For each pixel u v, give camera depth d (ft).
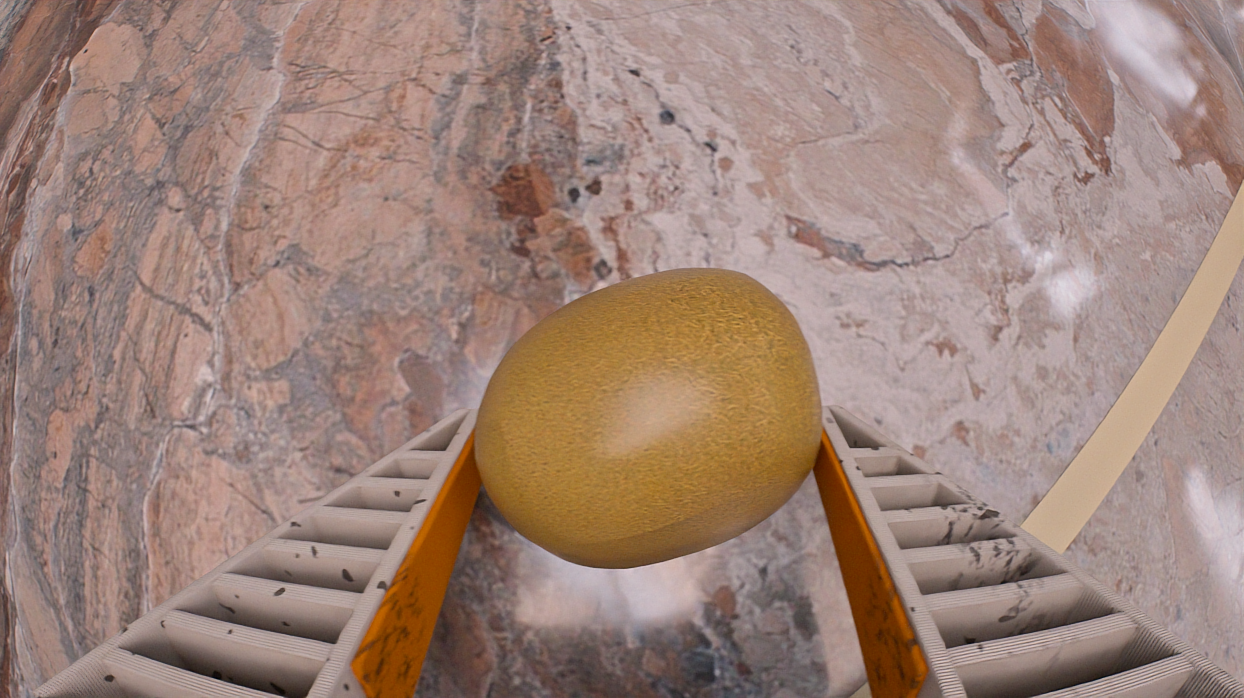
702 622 0.361
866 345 0.410
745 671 0.353
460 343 0.400
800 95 0.460
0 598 0.325
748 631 0.360
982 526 0.230
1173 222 0.456
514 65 0.458
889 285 0.422
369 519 0.241
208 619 0.176
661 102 0.453
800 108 0.457
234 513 0.363
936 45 0.486
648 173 0.436
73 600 0.334
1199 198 0.467
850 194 0.439
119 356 0.386
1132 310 0.428
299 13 0.473
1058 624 0.188
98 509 0.355
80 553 0.345
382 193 0.426
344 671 0.165
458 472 0.282
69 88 0.455
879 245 0.429
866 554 0.223
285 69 0.456
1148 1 0.549
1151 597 0.366
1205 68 0.527
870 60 0.475
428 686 0.343
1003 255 0.433
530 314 0.406
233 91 0.450
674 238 0.424
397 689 0.194
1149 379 0.411
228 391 0.384
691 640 0.358
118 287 0.401
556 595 0.362
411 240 0.417
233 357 0.391
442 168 0.432
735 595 0.366
